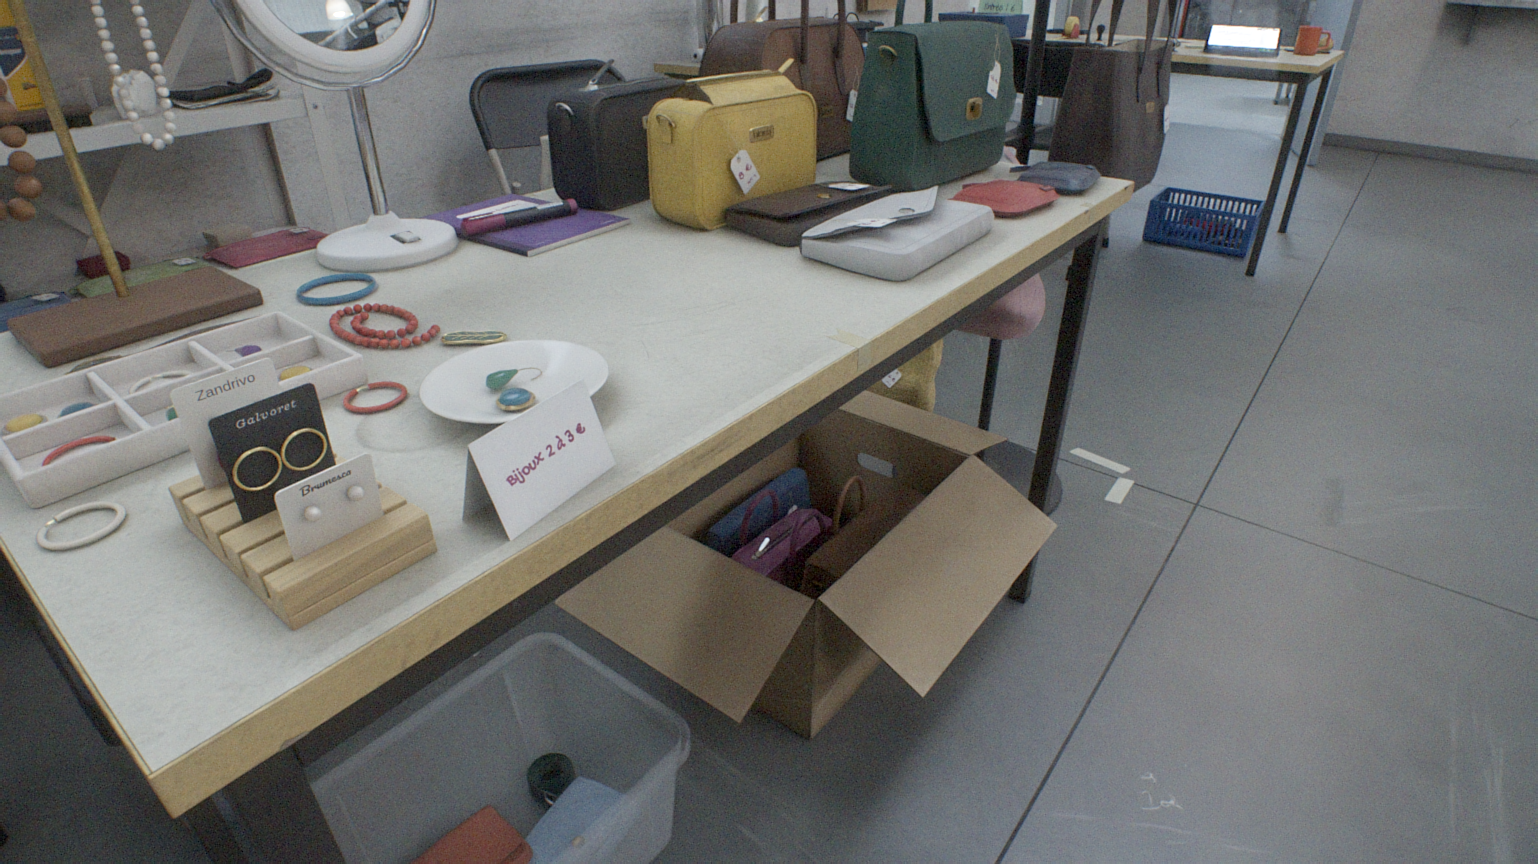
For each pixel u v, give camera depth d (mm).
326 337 593
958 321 820
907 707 1253
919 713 1243
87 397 551
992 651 1354
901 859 1036
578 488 456
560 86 2115
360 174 1941
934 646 1071
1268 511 1693
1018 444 1936
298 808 374
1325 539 1608
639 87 966
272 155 1712
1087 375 2259
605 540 493
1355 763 1147
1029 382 2222
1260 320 2612
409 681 405
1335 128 5227
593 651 1358
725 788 1130
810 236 791
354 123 774
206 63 1617
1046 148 2878
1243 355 2375
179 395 389
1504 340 2481
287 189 1730
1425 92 4859
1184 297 2791
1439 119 4867
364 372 571
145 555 406
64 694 1262
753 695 1016
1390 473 1817
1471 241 3415
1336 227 3571
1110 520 1671
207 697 326
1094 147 1231
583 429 462
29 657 1330
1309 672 1302
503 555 408
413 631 371
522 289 741
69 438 497
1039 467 1324
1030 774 1145
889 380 1950
